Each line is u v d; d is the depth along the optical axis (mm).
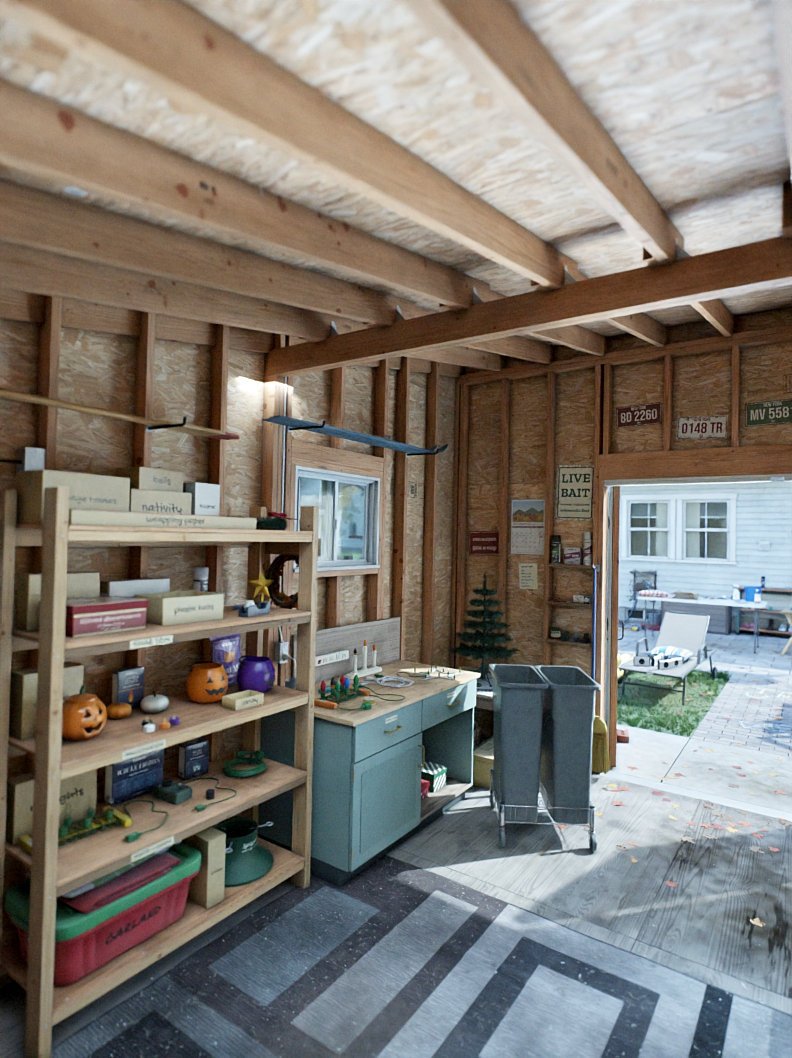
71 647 1948
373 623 3984
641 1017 2120
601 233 2198
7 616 2123
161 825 2295
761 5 1071
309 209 1792
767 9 1082
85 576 2331
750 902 2816
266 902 2738
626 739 4992
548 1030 2054
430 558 4648
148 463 2664
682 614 7726
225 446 3008
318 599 3707
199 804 2484
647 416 4283
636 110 1386
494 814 3656
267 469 3292
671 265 2148
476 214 1788
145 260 1803
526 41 1067
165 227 1858
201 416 2997
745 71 1265
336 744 2895
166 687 2845
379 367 4148
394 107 1304
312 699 2879
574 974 2322
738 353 3894
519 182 1722
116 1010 2100
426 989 2229
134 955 2165
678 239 2219
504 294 2982
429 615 4638
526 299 2459
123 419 2458
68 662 2348
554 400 4647
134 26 895
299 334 2916
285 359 3238
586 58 1184
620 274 2249
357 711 2980
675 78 1272
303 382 3588
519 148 1524
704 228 2224
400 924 2593
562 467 4624
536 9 1041
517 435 4844
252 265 2142
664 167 1692
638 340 4334
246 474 3235
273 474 3274
